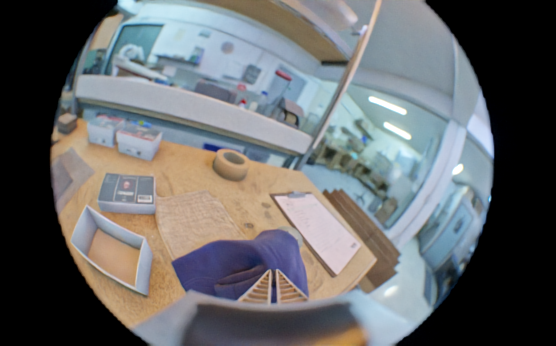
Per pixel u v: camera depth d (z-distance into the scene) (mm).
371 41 1114
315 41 551
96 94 177
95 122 156
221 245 184
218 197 333
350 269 264
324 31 441
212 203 299
